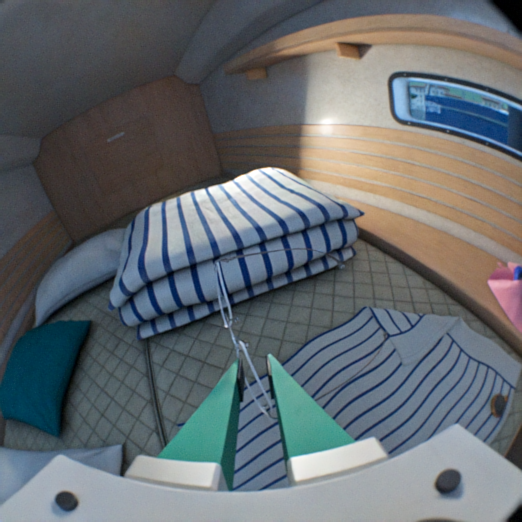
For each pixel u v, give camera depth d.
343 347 0.389
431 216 0.595
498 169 0.289
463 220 0.482
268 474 0.242
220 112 1.194
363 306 0.451
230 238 0.452
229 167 1.479
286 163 1.049
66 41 0.318
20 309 0.769
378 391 0.301
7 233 0.739
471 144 0.338
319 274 0.564
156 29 0.536
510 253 0.350
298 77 0.680
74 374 0.464
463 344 0.287
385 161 0.636
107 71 0.690
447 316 0.337
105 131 1.090
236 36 0.640
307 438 0.057
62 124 0.915
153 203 1.449
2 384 0.315
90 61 0.535
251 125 1.075
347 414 0.290
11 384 0.308
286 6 0.408
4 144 0.568
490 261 0.408
